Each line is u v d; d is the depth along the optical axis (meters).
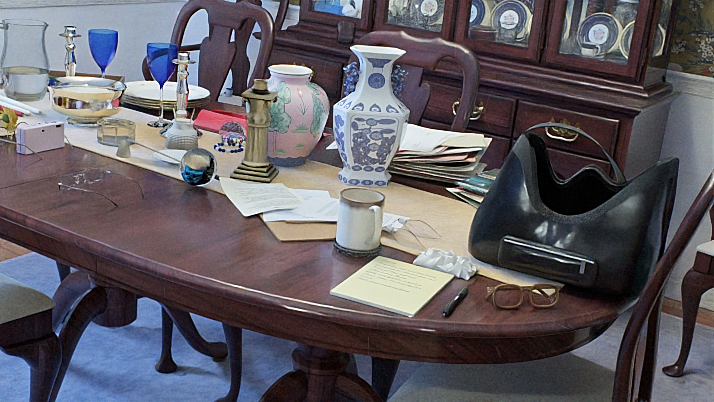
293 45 3.727
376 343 1.497
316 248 1.693
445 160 2.152
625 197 1.564
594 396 1.832
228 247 1.654
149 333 2.937
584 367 1.936
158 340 2.898
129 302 2.422
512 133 3.316
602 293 1.598
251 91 2.038
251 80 2.847
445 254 1.666
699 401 2.871
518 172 1.649
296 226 1.783
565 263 1.591
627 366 1.582
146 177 2.005
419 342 1.492
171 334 2.716
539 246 1.611
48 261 3.406
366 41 2.613
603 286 1.586
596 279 1.581
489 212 1.674
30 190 1.845
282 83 2.131
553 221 1.620
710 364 3.133
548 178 1.748
